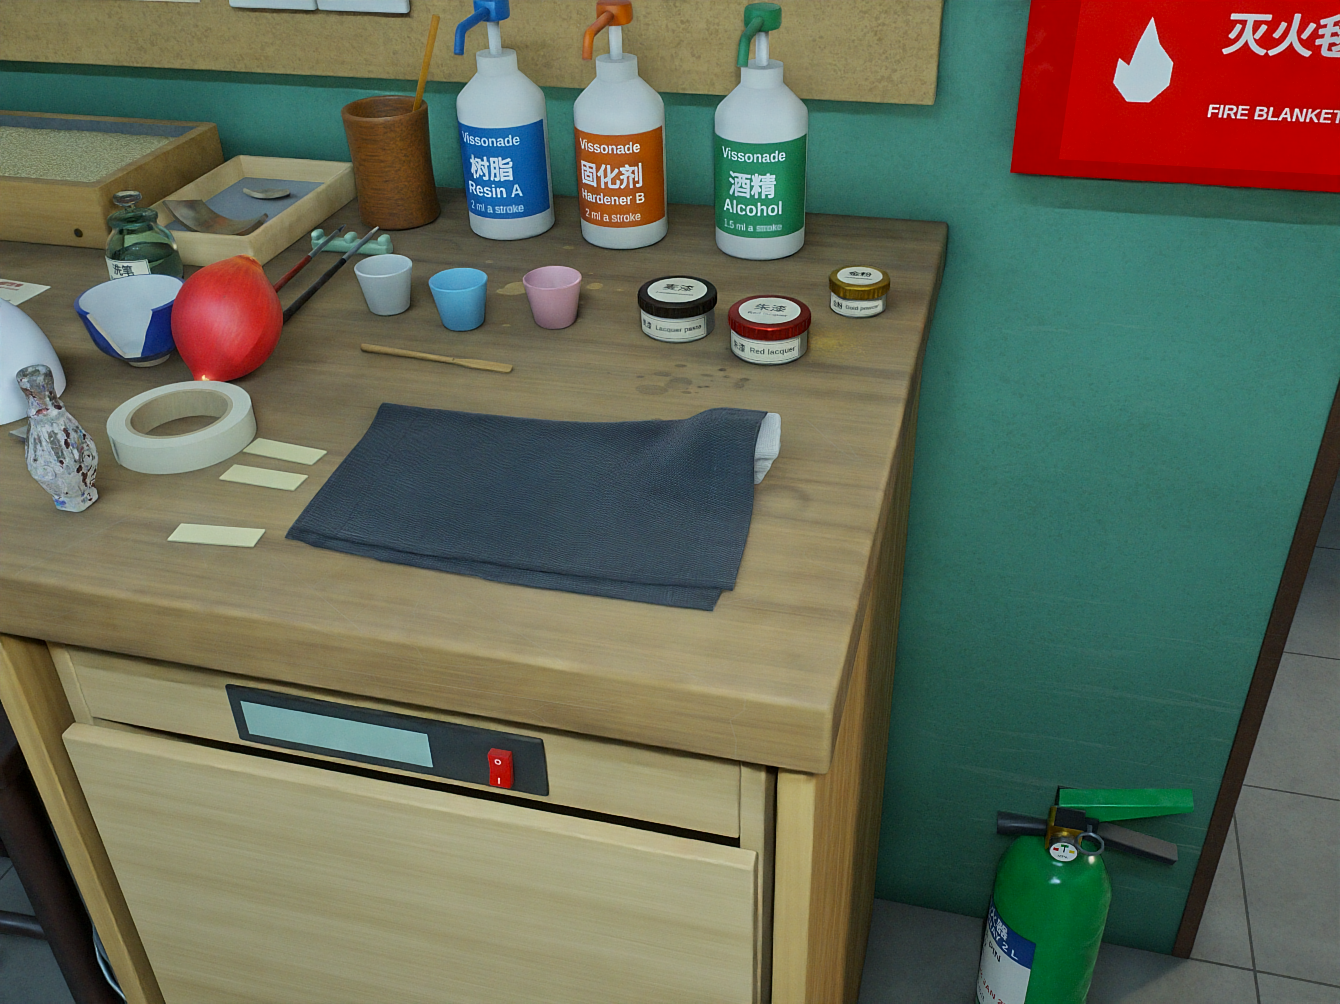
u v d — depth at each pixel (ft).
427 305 3.124
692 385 2.736
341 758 2.484
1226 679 4.079
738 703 1.921
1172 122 3.074
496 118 3.278
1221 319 3.464
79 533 2.317
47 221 3.485
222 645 2.163
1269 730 5.785
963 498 3.977
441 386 2.763
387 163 3.443
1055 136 3.164
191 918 2.864
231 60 3.759
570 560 2.181
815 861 2.275
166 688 2.529
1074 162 3.186
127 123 3.897
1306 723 5.817
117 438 2.487
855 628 2.098
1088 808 3.868
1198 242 3.371
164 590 2.164
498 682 2.034
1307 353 3.452
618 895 2.420
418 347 2.928
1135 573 3.959
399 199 3.502
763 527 2.276
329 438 2.585
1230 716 4.151
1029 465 3.855
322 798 2.501
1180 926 4.697
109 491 2.436
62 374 2.790
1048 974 4.102
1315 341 3.429
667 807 2.329
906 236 3.420
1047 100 3.124
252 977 2.931
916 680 4.415
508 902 2.522
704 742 1.984
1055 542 3.975
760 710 1.917
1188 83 3.019
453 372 2.817
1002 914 4.119
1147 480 3.779
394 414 2.615
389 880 2.588
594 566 2.164
